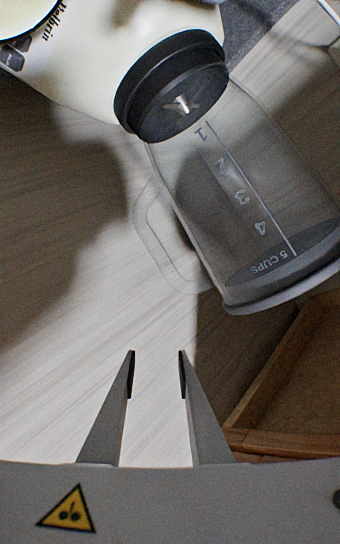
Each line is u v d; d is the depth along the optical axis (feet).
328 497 0.213
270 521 0.198
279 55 1.133
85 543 0.182
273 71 1.180
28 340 0.824
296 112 1.201
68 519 0.198
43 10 0.506
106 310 0.989
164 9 0.632
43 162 1.047
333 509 0.202
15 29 0.512
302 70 1.106
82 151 1.164
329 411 0.839
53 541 0.181
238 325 1.315
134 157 1.316
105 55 0.705
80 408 0.837
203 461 0.336
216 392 1.123
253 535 0.189
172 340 1.094
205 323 1.212
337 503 0.202
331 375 0.988
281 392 1.081
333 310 1.421
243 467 0.249
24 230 0.926
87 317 0.944
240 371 1.228
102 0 0.608
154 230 1.232
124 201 1.196
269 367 1.135
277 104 1.236
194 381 0.497
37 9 0.507
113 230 1.117
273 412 1.002
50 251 0.951
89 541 0.184
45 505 0.208
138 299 1.073
